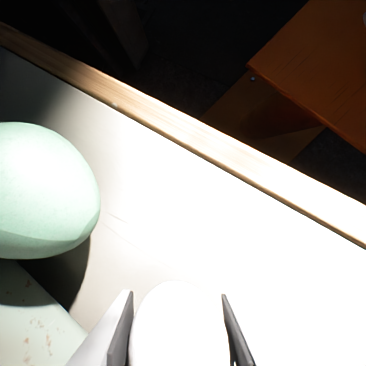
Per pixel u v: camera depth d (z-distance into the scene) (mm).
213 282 93
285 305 86
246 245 92
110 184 112
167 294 74
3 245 63
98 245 108
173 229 100
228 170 99
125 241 105
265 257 90
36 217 64
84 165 88
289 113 474
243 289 90
